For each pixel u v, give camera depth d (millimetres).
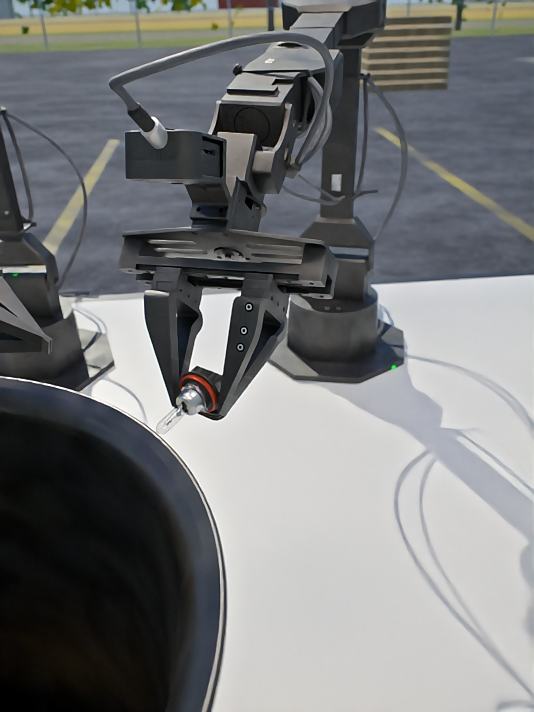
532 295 1037
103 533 318
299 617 507
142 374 848
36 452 326
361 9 607
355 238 802
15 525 350
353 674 463
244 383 410
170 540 252
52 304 817
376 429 725
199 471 669
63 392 319
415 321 965
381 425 732
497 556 556
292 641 488
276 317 413
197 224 401
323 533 586
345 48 714
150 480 271
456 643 483
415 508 611
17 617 376
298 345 861
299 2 621
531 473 651
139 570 296
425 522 595
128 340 936
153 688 300
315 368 831
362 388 803
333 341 829
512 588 526
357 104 745
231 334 392
